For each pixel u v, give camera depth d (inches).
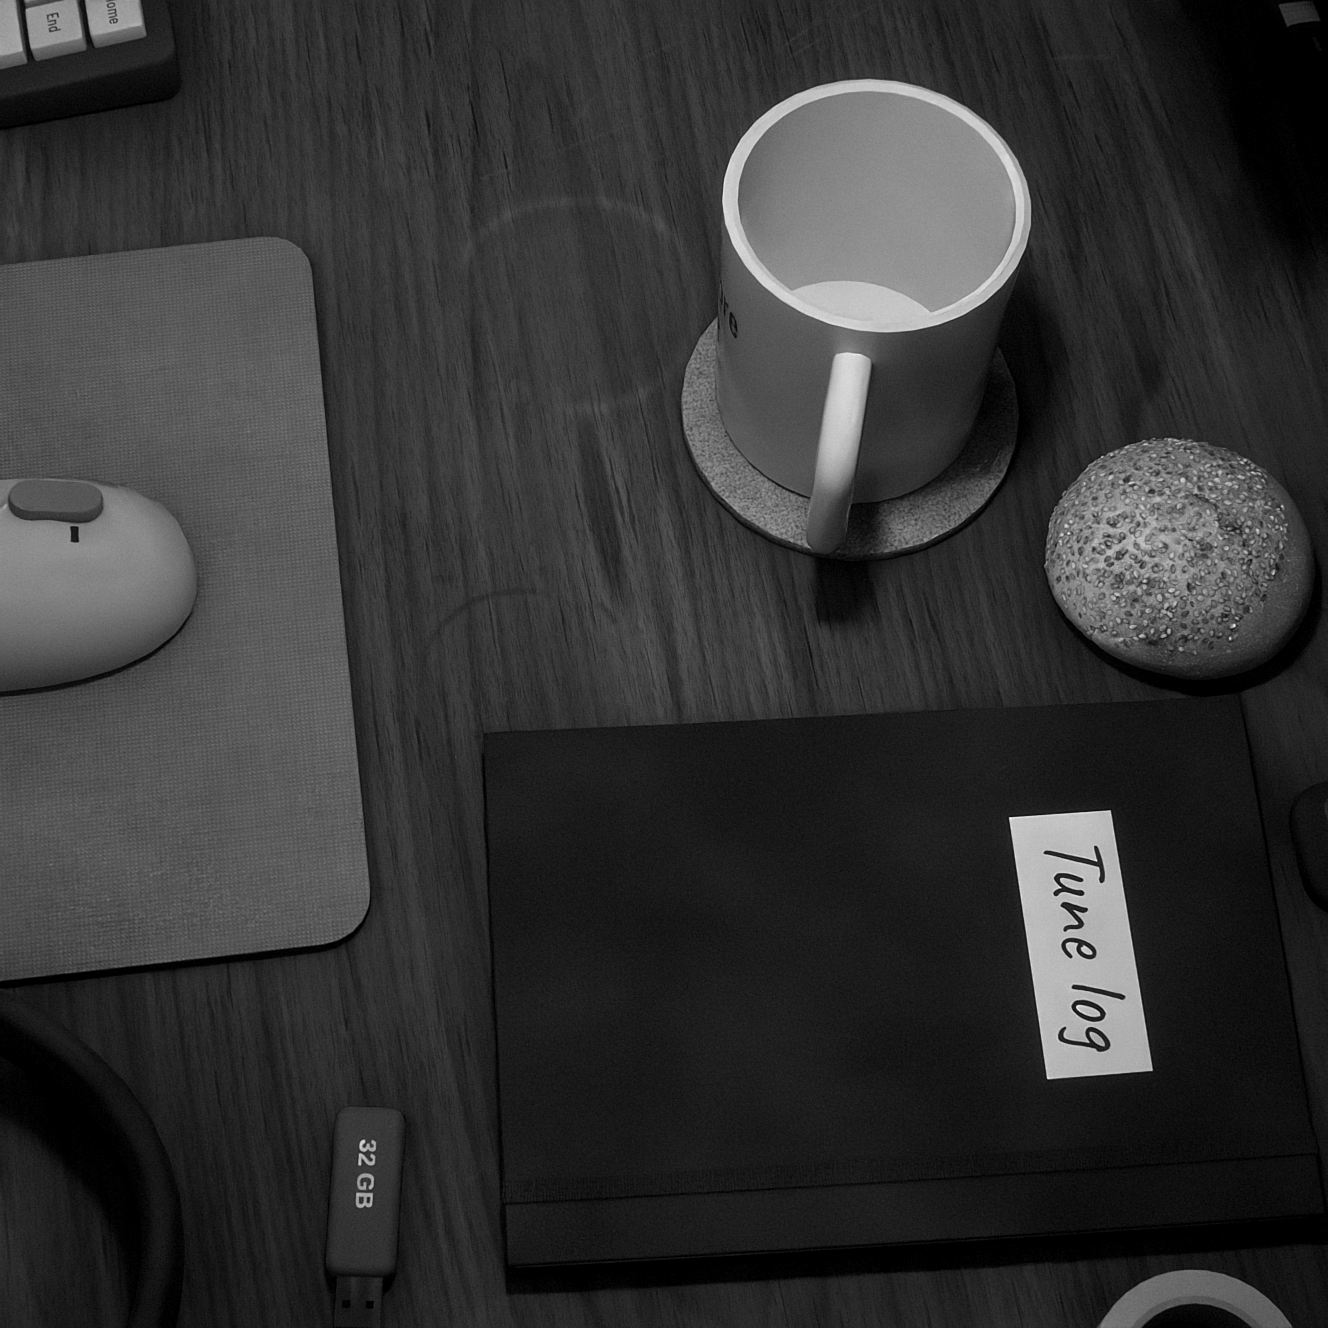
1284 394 32.13
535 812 29.13
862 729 29.62
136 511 29.89
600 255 32.81
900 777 29.38
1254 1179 27.49
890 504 31.16
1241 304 32.67
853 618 30.73
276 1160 27.91
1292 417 31.99
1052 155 33.58
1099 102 33.96
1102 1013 28.24
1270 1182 27.48
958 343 28.40
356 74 33.95
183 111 33.67
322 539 30.88
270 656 30.23
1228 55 34.33
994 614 30.78
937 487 31.27
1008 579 30.98
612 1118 27.68
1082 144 33.67
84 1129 28.01
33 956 28.65
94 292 32.29
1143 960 28.51
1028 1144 27.62
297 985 28.74
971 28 34.43
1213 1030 28.18
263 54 34.07
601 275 32.69
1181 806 29.28
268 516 31.00
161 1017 28.55
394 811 29.62
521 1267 27.41
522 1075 27.86
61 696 29.98
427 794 29.71
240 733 29.82
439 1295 27.33
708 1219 27.24
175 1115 28.09
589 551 31.05
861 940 28.56
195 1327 27.14
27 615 29.14
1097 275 32.81
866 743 29.54
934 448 30.46
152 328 32.08
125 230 32.87
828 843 29.03
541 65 34.05
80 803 29.43
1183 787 29.38
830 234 31.35
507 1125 27.63
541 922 28.59
